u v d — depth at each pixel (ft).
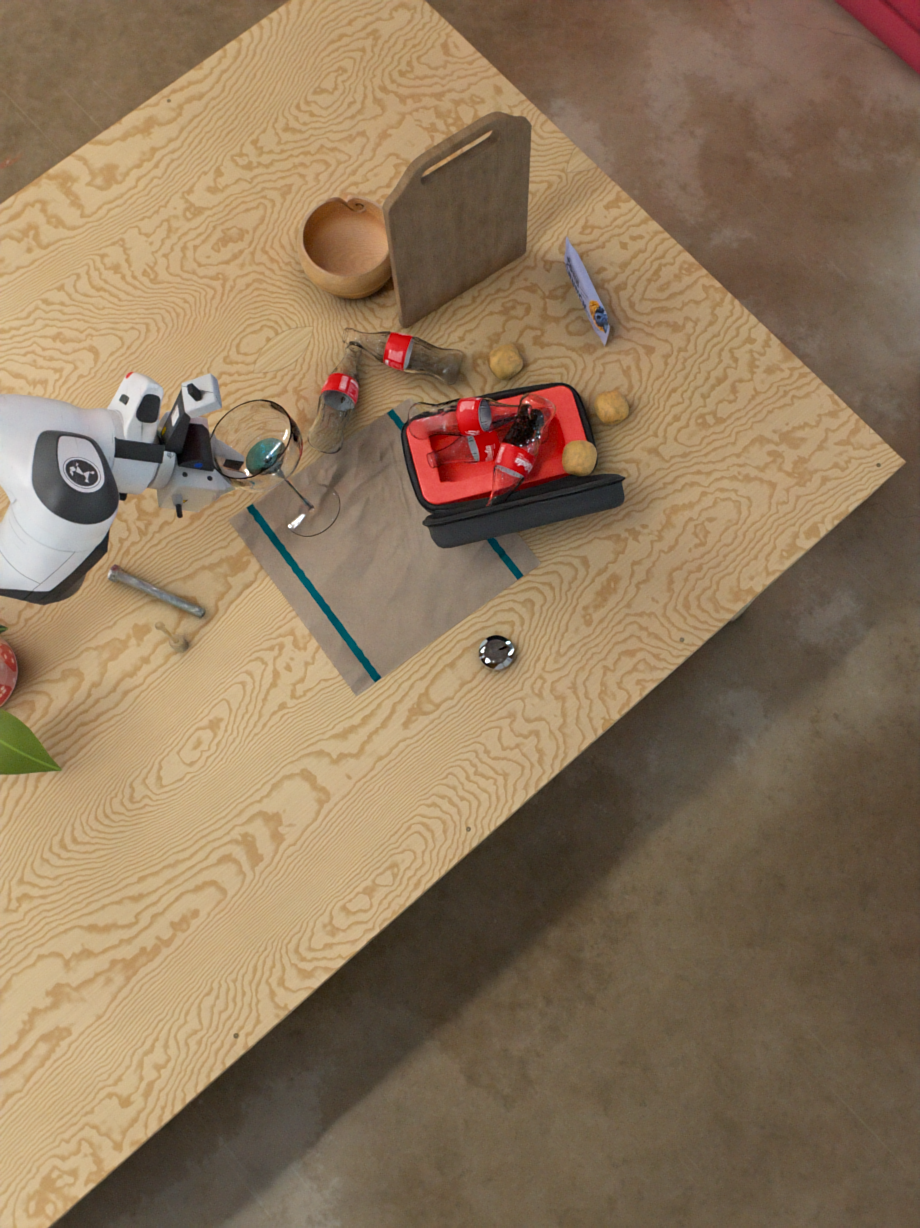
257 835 4.786
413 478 5.046
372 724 4.902
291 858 4.763
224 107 5.660
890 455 5.213
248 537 5.106
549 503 4.549
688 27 9.350
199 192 5.541
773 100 9.180
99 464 3.640
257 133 5.624
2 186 8.967
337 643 4.987
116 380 5.295
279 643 4.989
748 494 5.165
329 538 5.106
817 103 9.174
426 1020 7.447
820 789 7.822
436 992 7.490
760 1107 7.322
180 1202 7.177
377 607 5.027
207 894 4.726
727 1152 7.256
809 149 9.068
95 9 9.378
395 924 7.595
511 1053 7.399
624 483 5.176
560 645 4.990
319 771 4.852
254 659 4.971
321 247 5.411
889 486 8.368
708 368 5.318
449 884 7.660
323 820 4.802
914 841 7.738
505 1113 7.310
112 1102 4.528
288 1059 7.386
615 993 7.491
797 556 5.093
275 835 4.786
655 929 7.592
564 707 4.922
